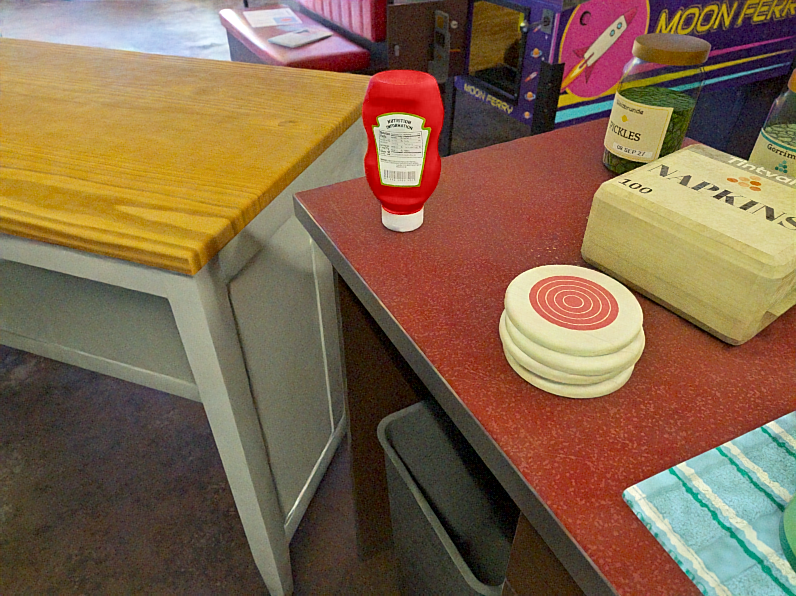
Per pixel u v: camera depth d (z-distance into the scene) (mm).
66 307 1324
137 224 642
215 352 698
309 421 1073
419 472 1017
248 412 814
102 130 860
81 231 631
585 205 634
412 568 994
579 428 390
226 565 1236
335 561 1242
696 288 452
